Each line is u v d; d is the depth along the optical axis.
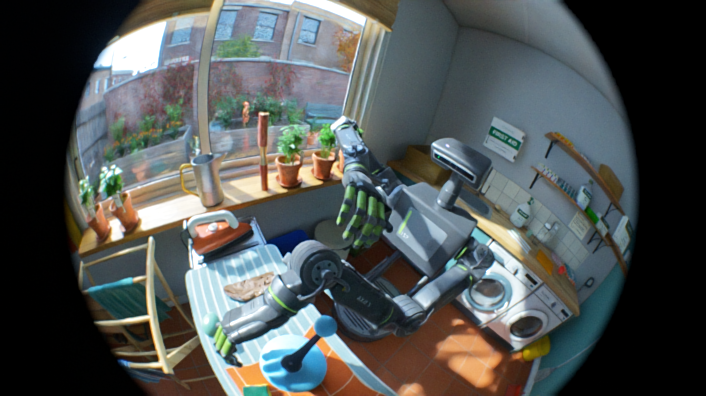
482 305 1.043
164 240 0.557
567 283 0.519
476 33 0.930
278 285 0.199
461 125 1.468
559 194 0.803
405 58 0.962
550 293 0.557
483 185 1.346
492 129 1.159
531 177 1.030
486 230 0.991
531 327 0.667
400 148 1.578
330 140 0.830
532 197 0.979
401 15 0.698
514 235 0.968
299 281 0.208
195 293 0.333
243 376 0.203
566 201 0.741
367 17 0.587
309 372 0.201
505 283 0.874
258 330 0.159
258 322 0.167
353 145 0.423
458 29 1.045
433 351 0.930
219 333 0.153
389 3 0.561
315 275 0.207
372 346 0.965
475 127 1.362
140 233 0.320
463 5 0.638
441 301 0.357
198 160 0.510
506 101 1.034
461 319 1.186
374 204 0.291
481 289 1.288
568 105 0.511
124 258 0.332
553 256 0.780
